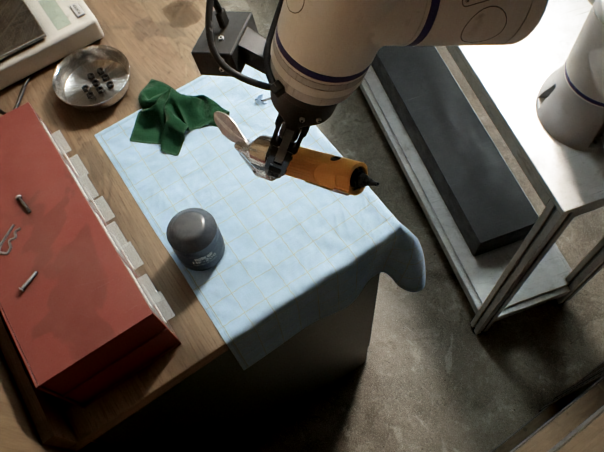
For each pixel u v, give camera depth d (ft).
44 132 3.078
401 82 6.480
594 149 3.701
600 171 3.667
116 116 3.741
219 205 3.402
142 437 3.497
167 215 3.393
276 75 1.952
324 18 1.626
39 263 2.738
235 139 2.716
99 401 2.943
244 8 8.260
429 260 6.401
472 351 5.934
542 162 3.720
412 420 5.673
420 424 5.653
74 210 2.855
